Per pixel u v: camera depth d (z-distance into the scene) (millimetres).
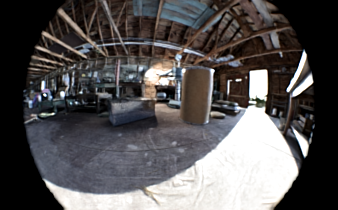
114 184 200
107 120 962
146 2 660
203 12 836
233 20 1296
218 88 4768
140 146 544
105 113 1097
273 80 1311
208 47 2882
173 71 2180
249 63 2371
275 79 1200
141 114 1154
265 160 210
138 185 235
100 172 230
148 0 616
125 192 180
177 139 685
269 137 434
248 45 2068
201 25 1251
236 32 1790
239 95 3290
